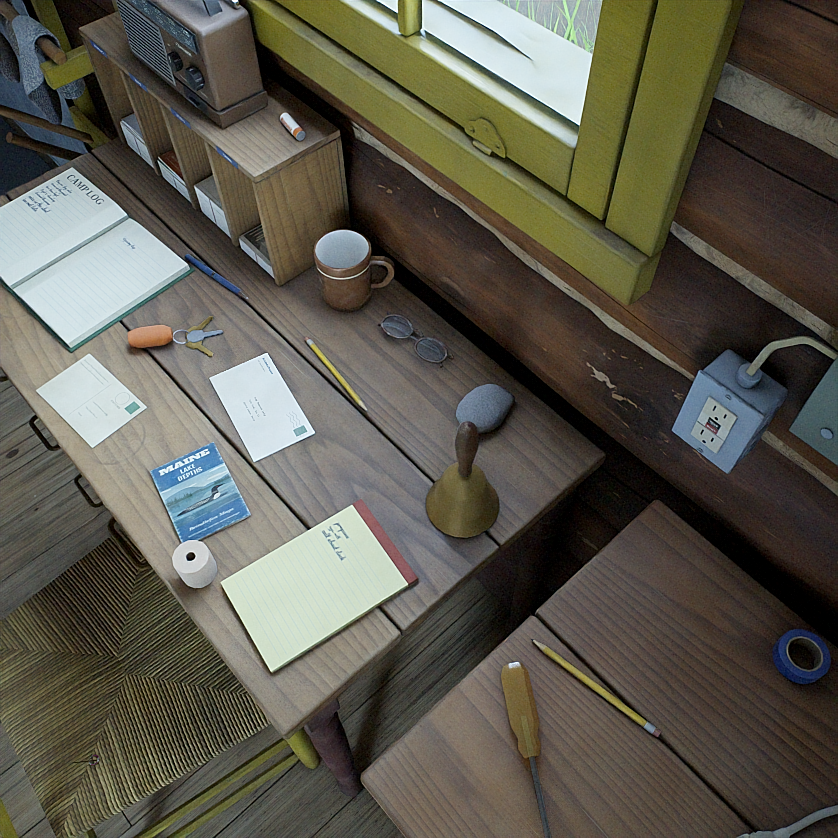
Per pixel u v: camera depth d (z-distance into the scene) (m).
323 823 1.518
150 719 1.195
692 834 0.786
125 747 1.173
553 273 0.976
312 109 1.141
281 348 1.175
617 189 0.751
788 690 0.859
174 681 1.228
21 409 2.049
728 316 0.805
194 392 1.134
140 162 1.407
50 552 1.831
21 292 1.227
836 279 0.665
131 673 1.242
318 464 1.067
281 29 1.016
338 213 1.224
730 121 0.686
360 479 1.053
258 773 1.568
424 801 0.805
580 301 1.014
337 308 1.203
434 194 1.130
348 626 0.946
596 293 0.914
